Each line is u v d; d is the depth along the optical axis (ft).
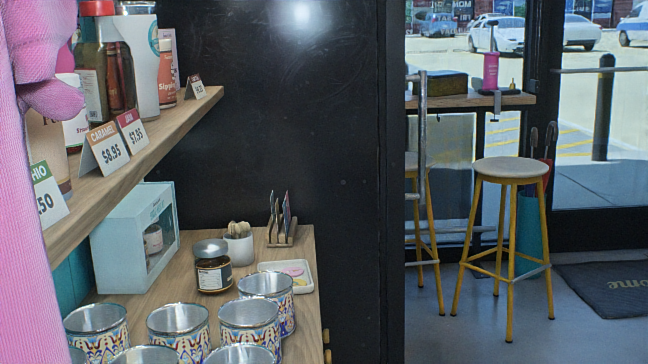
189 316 2.896
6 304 0.658
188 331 2.635
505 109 10.510
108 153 1.930
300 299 3.469
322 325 5.158
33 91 0.811
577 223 11.285
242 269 3.918
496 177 8.242
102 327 2.941
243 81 4.586
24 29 0.699
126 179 1.901
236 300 2.906
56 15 0.781
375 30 4.526
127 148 2.284
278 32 4.501
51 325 0.718
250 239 3.958
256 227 4.707
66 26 0.812
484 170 8.284
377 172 4.820
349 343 5.214
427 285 10.351
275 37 4.510
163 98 3.311
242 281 3.137
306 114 4.673
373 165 4.803
